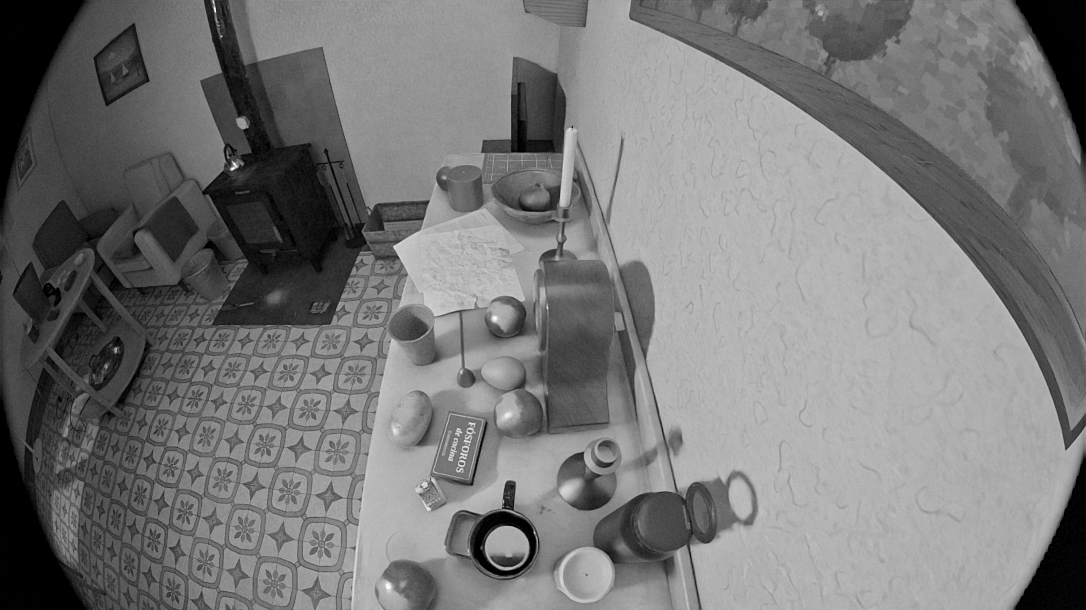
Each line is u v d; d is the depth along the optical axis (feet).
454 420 1.806
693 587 1.205
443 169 3.189
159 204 5.028
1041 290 0.200
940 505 0.362
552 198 3.210
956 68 0.287
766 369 0.947
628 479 1.714
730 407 1.133
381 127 6.066
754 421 0.992
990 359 0.314
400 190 7.201
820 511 0.671
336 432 4.581
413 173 6.930
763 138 0.899
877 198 0.548
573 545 1.487
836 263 0.680
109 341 4.460
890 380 0.529
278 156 5.363
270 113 5.344
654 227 1.821
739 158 1.033
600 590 1.125
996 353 0.303
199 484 3.642
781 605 0.719
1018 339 0.260
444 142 6.490
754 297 1.009
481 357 2.162
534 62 5.470
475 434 1.764
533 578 1.377
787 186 0.826
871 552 0.490
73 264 3.234
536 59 5.432
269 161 5.243
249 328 5.617
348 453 4.403
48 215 3.628
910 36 0.356
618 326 1.854
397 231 6.426
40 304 2.222
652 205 1.831
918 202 0.422
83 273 3.111
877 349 0.567
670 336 1.658
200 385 4.705
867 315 0.595
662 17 1.350
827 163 0.674
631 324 2.149
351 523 3.788
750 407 1.018
